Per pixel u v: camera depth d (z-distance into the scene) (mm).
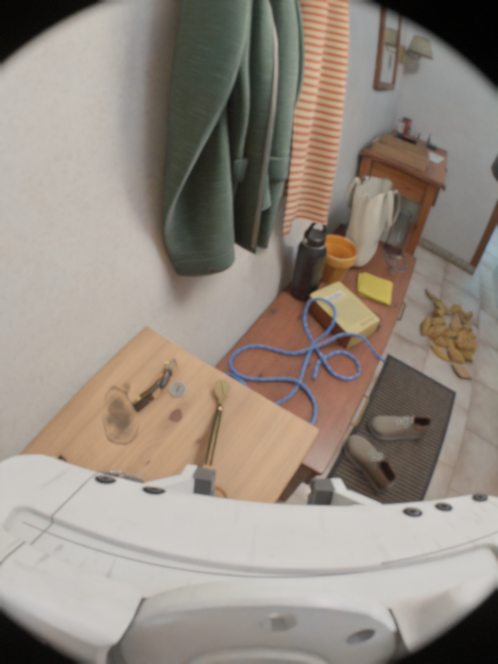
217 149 378
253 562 67
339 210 1317
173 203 413
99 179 333
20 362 350
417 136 1588
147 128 347
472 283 1903
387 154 1108
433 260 2032
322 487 134
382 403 1322
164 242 481
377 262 1193
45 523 68
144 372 475
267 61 295
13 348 332
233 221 524
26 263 302
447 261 2043
